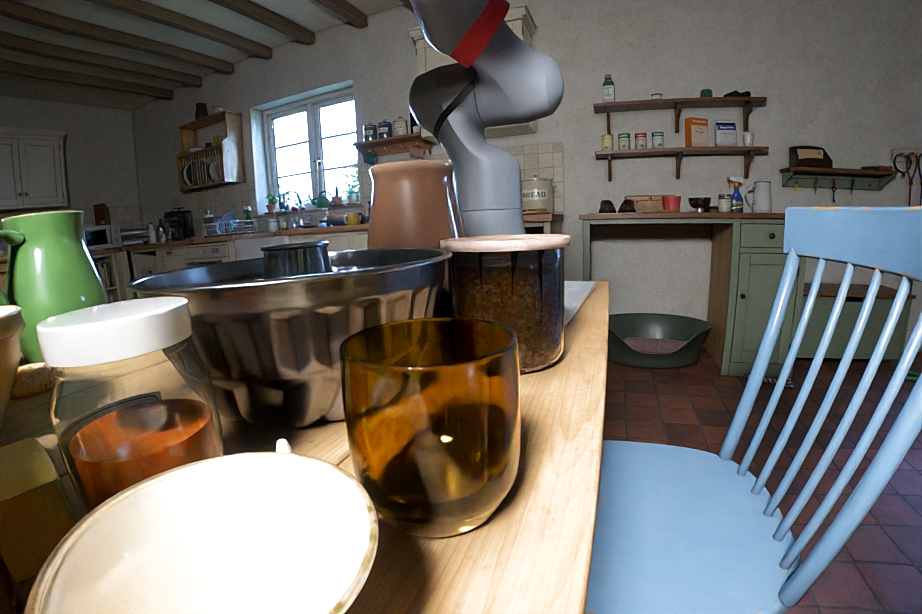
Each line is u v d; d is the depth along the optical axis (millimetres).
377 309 245
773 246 1889
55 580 77
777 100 2134
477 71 553
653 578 437
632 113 2495
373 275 236
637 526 531
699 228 2497
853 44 1854
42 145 3145
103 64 2791
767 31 2049
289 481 135
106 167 4079
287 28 2894
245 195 3821
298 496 132
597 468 215
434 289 299
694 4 2179
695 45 2246
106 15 2230
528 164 2811
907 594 668
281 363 229
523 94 574
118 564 97
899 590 680
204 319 214
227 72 3562
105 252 3679
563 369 364
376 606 135
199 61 3217
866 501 297
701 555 458
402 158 3154
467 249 335
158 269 3722
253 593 127
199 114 3669
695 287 2583
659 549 482
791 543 438
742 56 2152
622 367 2372
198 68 3528
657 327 2658
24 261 384
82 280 435
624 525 537
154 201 4411
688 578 426
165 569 112
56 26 2058
